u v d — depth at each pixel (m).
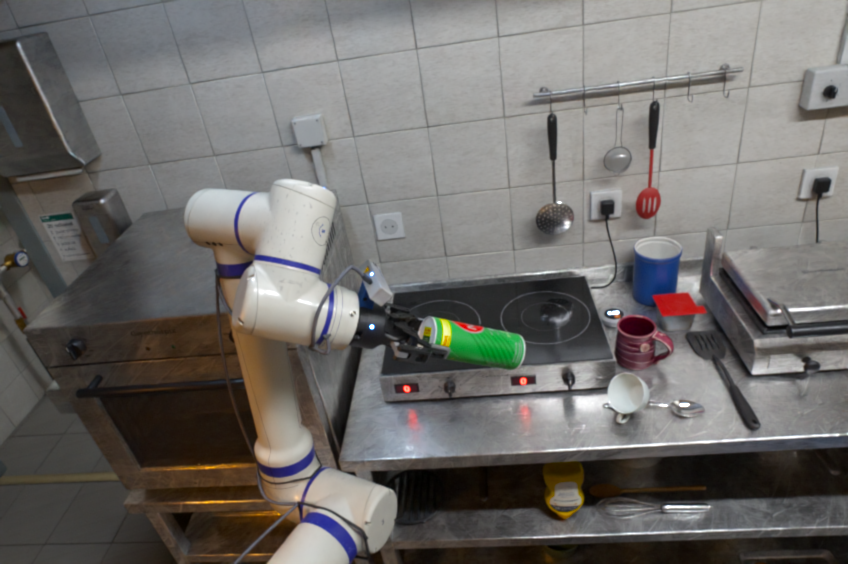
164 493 1.494
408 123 1.518
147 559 2.151
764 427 1.193
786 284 1.307
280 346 0.993
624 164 1.538
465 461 1.265
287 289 0.801
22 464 2.691
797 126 1.451
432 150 1.555
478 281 1.745
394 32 1.397
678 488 1.487
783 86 1.402
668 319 1.490
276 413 1.024
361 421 1.391
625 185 1.571
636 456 1.221
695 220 1.612
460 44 1.402
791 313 1.234
